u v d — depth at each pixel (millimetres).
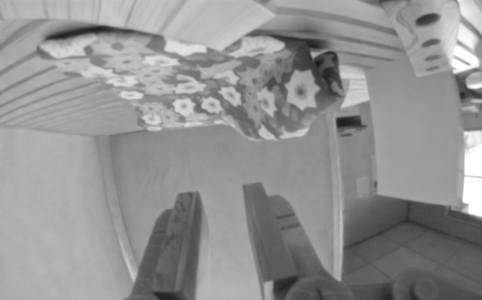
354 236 2127
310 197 732
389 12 65
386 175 264
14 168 216
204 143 668
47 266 240
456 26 59
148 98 291
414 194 216
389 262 1553
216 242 675
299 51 177
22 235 203
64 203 363
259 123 292
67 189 386
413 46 96
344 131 1530
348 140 2090
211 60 170
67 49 94
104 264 462
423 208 2002
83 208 438
